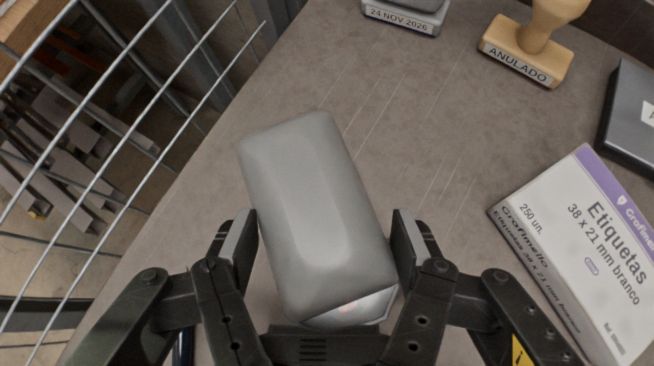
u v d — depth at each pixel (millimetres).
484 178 206
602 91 216
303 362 82
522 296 100
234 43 708
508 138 212
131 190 1246
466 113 220
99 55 1476
